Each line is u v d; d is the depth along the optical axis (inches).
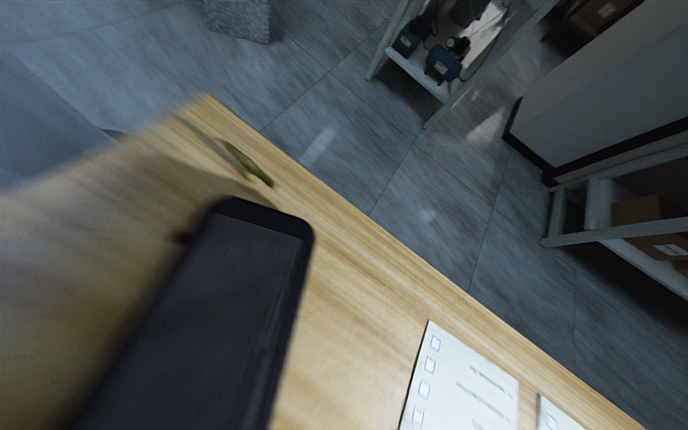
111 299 5.96
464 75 65.55
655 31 54.04
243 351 4.78
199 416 4.23
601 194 64.60
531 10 56.70
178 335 4.55
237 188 7.82
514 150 77.73
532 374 9.44
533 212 70.43
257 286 5.38
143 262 6.37
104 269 6.10
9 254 5.76
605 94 59.31
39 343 5.47
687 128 55.87
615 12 101.40
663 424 58.58
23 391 5.25
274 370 4.89
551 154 73.46
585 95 60.77
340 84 60.55
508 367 9.18
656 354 65.85
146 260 6.40
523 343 9.78
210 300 4.99
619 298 69.28
